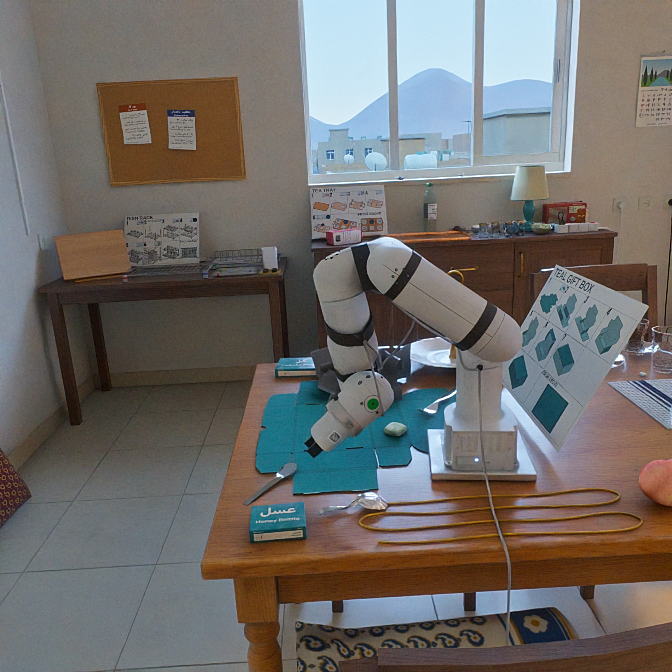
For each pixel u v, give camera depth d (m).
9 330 2.834
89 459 2.878
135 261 3.437
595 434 1.220
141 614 1.868
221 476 2.662
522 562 0.969
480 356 0.967
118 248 3.278
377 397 1.064
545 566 0.972
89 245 3.217
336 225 3.437
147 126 3.387
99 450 2.965
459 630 1.101
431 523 0.956
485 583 0.978
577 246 3.237
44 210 3.263
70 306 3.531
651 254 3.678
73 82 3.326
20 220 2.995
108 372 3.736
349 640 1.087
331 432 1.068
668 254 3.681
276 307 3.116
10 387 2.815
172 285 3.044
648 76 3.386
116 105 3.353
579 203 3.477
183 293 3.097
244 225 3.564
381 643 1.082
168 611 1.875
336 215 3.450
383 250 0.935
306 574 0.964
